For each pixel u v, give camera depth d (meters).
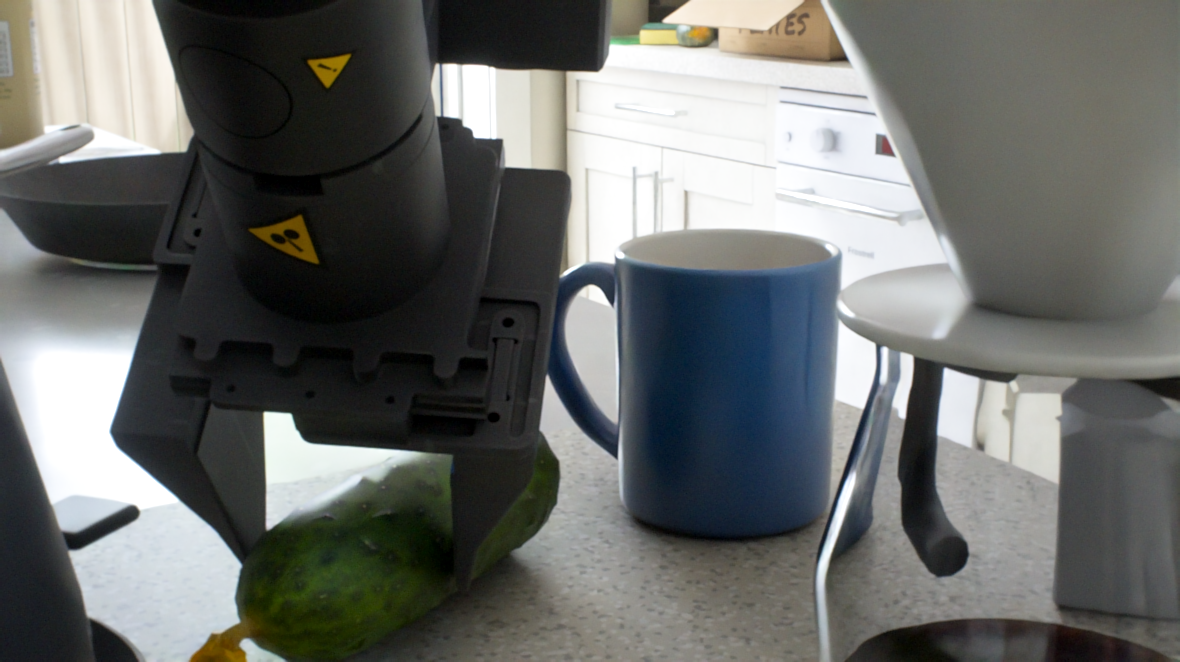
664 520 0.544
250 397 0.390
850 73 2.439
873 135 2.442
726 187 2.816
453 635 0.470
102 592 0.503
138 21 4.907
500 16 0.453
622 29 3.325
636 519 0.562
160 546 0.541
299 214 0.361
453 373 0.387
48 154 0.870
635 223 3.016
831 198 2.473
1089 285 0.345
